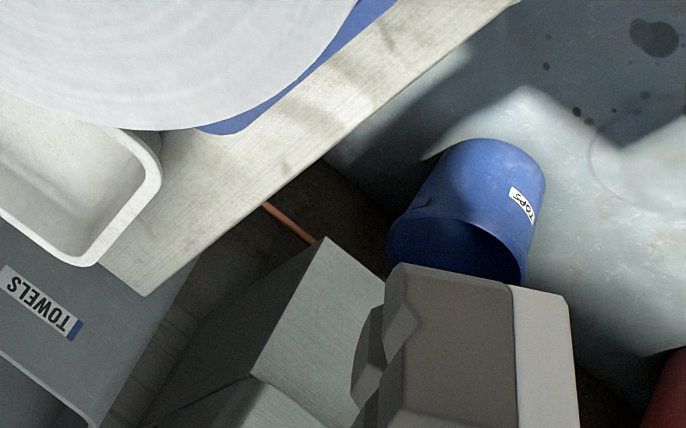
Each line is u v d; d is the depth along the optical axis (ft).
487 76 4.762
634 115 4.501
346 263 4.047
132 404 4.751
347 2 0.466
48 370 3.624
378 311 0.307
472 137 5.092
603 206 4.982
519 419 0.247
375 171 5.650
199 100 0.573
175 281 4.011
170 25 0.540
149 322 3.884
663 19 4.094
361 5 1.234
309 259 4.028
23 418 4.458
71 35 0.590
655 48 4.207
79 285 3.813
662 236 4.930
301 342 3.817
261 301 4.243
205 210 1.930
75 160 2.021
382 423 0.263
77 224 2.155
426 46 1.366
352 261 4.063
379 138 5.441
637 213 4.904
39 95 0.653
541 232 5.334
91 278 3.847
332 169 5.798
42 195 2.155
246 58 0.528
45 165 2.096
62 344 3.687
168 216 2.014
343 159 5.714
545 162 4.967
